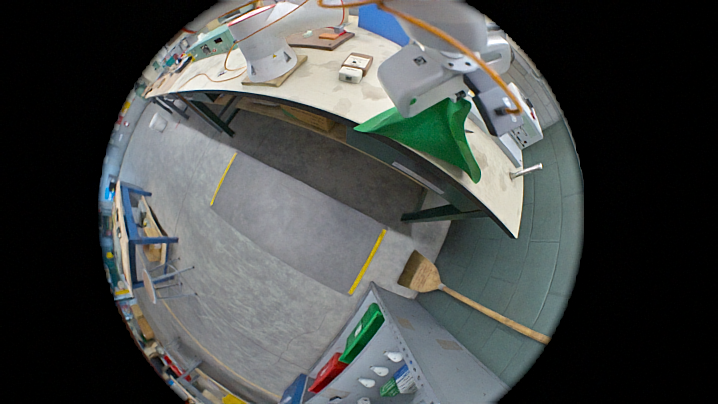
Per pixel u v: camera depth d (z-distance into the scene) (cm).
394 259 115.7
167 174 124.1
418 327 57.7
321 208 117.7
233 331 109.5
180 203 120.4
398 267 115.2
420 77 9.8
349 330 102.5
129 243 42.3
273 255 116.0
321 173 121.1
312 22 16.9
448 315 68.2
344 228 116.5
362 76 31.0
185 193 121.2
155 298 52.3
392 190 119.8
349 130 39.8
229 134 119.3
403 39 29.2
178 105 136.4
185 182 122.3
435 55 8.4
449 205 62.2
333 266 114.3
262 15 10.2
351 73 28.1
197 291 112.6
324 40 31.1
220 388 78.2
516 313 26.3
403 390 41.2
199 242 117.0
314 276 114.2
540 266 24.0
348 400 54.4
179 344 101.2
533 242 32.6
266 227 116.8
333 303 113.2
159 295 109.3
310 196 118.4
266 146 123.5
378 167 121.3
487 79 6.2
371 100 30.3
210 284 113.7
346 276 113.7
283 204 118.1
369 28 32.5
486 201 28.4
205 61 35.7
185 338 104.3
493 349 25.7
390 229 117.5
